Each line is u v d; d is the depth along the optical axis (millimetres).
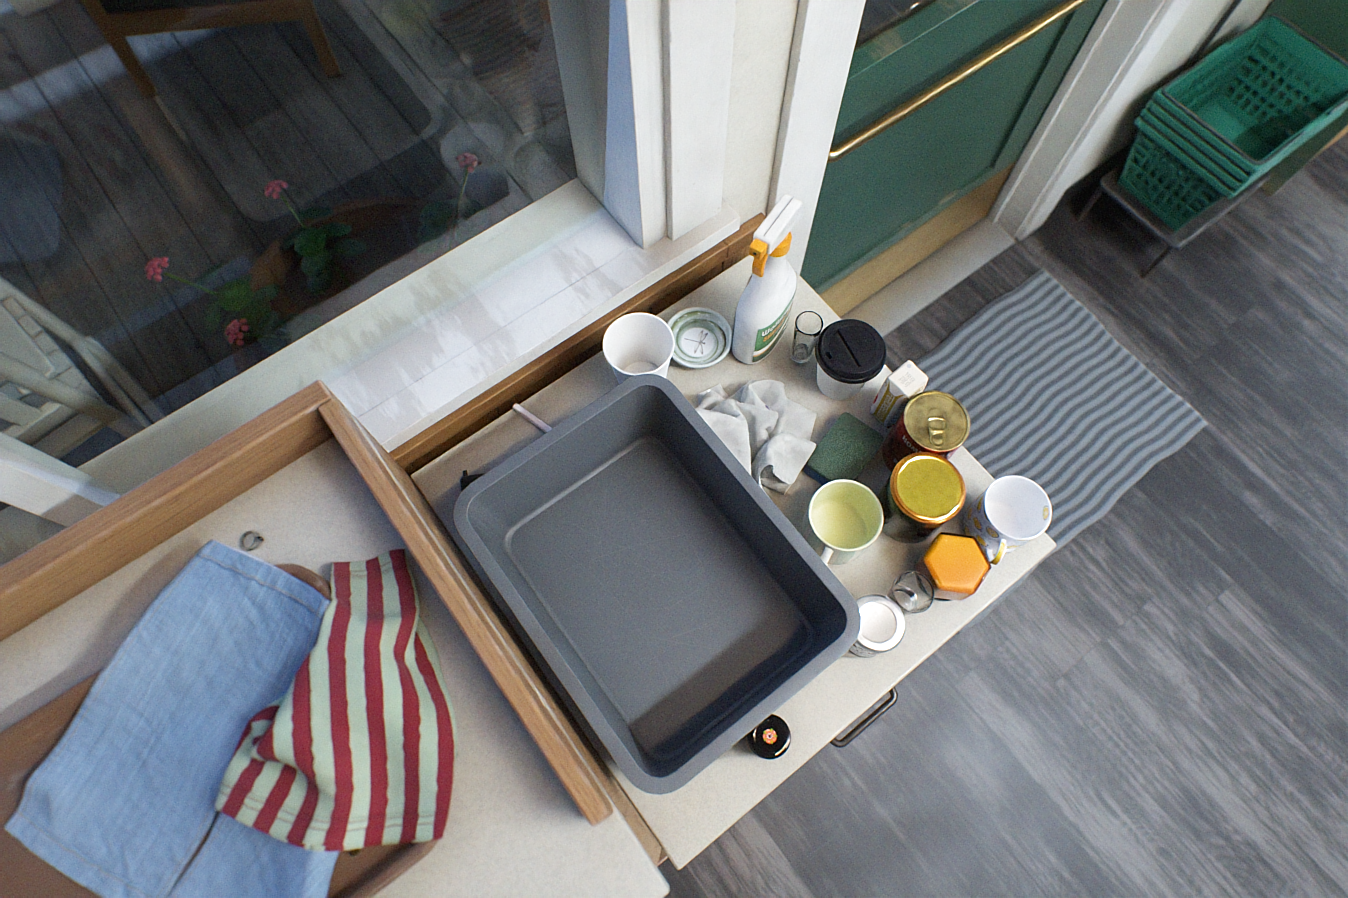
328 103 2455
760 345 1055
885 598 926
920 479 934
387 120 2433
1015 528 1020
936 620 980
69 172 2344
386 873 641
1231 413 2098
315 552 783
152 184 2332
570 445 956
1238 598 1916
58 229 2269
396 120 2434
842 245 1821
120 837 662
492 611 867
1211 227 2320
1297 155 2239
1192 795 1752
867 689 948
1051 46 1703
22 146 2376
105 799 672
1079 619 1892
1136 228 2316
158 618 708
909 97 1471
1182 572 1938
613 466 1045
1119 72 1756
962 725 1800
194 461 747
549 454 940
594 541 1008
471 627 693
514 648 820
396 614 733
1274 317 2209
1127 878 1690
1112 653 1864
